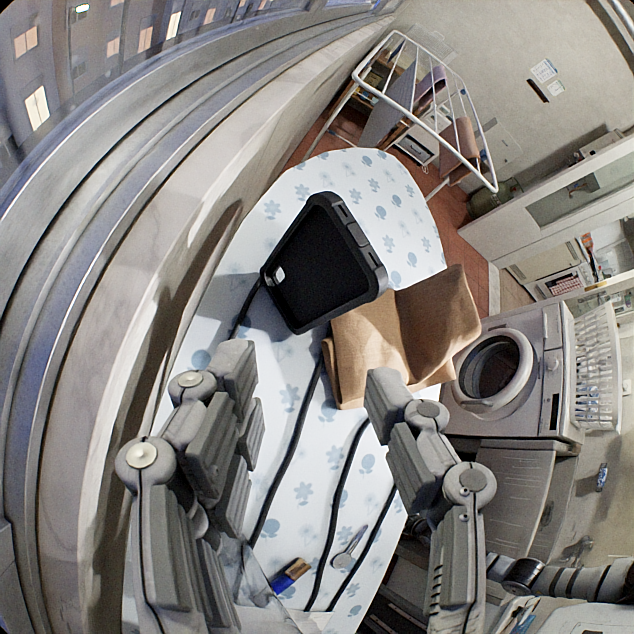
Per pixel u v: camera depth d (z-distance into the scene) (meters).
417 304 0.358
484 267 2.156
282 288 0.293
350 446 0.308
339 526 0.276
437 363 0.339
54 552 0.077
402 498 0.067
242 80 0.225
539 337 0.996
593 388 0.760
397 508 0.315
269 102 0.259
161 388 0.554
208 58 0.180
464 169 0.683
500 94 1.308
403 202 0.450
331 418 0.306
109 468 0.221
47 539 0.079
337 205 0.167
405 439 0.072
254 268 0.306
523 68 0.994
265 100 0.257
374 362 0.313
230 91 0.214
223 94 0.210
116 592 0.273
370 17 0.585
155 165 0.168
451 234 2.018
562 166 1.550
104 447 0.192
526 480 0.756
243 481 0.078
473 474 0.056
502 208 1.639
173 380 0.073
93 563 0.146
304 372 0.305
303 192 0.360
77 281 0.130
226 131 0.225
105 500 0.212
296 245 0.234
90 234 0.138
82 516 0.107
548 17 0.463
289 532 0.251
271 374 0.288
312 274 0.237
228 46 0.191
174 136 0.179
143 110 0.155
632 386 0.753
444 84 0.864
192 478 0.055
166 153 0.173
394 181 0.456
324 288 0.233
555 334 0.916
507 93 1.267
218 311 0.278
